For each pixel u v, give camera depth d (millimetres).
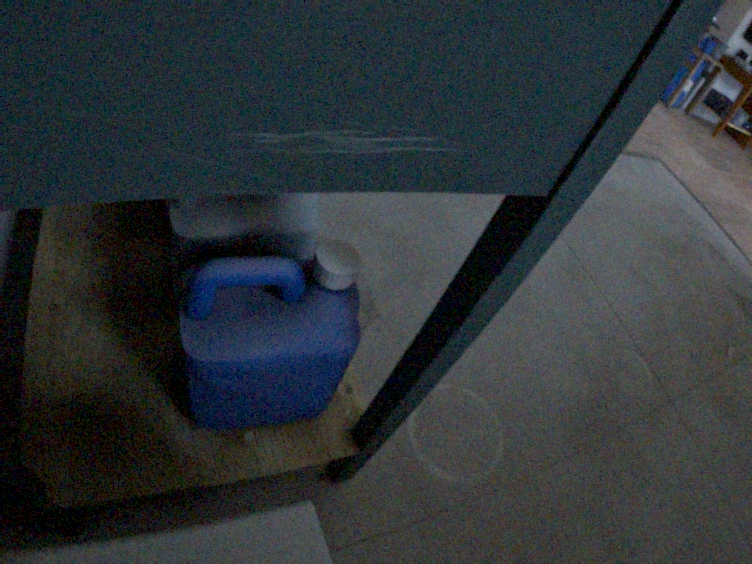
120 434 492
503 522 745
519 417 907
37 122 122
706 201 2259
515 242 296
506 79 182
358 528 672
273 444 552
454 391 902
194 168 164
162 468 485
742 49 3414
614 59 190
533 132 215
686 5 166
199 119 148
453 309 368
